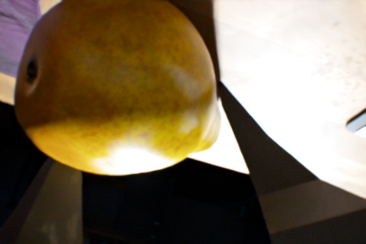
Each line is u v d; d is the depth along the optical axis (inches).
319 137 8.20
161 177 149.75
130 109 3.43
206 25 5.25
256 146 3.58
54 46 3.27
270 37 5.23
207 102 4.24
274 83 6.41
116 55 3.26
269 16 4.81
